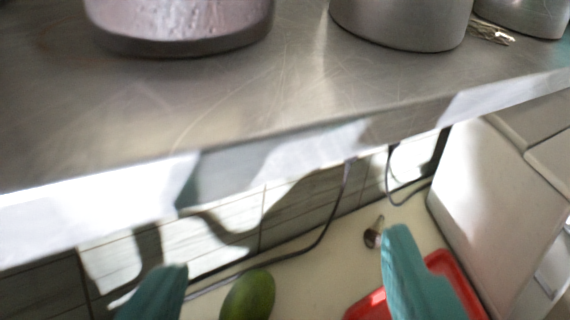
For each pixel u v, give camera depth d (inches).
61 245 2.52
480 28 9.76
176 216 12.33
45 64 3.69
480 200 16.16
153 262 12.59
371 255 17.07
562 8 10.95
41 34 4.31
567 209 11.81
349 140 4.14
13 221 2.25
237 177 3.29
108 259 11.38
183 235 12.91
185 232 12.91
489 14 12.39
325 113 3.92
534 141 14.67
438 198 19.66
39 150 2.55
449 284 2.84
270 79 4.46
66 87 3.38
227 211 13.77
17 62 3.61
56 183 2.34
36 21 4.62
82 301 11.47
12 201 2.20
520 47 9.53
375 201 20.66
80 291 11.26
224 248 14.61
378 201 20.68
